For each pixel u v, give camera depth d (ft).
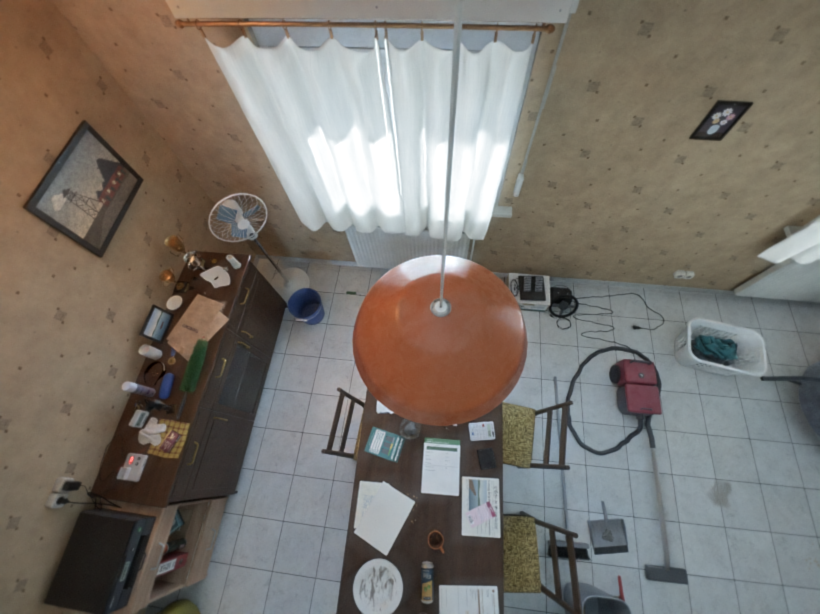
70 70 5.493
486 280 2.598
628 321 10.271
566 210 8.041
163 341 7.551
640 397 8.773
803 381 8.710
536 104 5.837
